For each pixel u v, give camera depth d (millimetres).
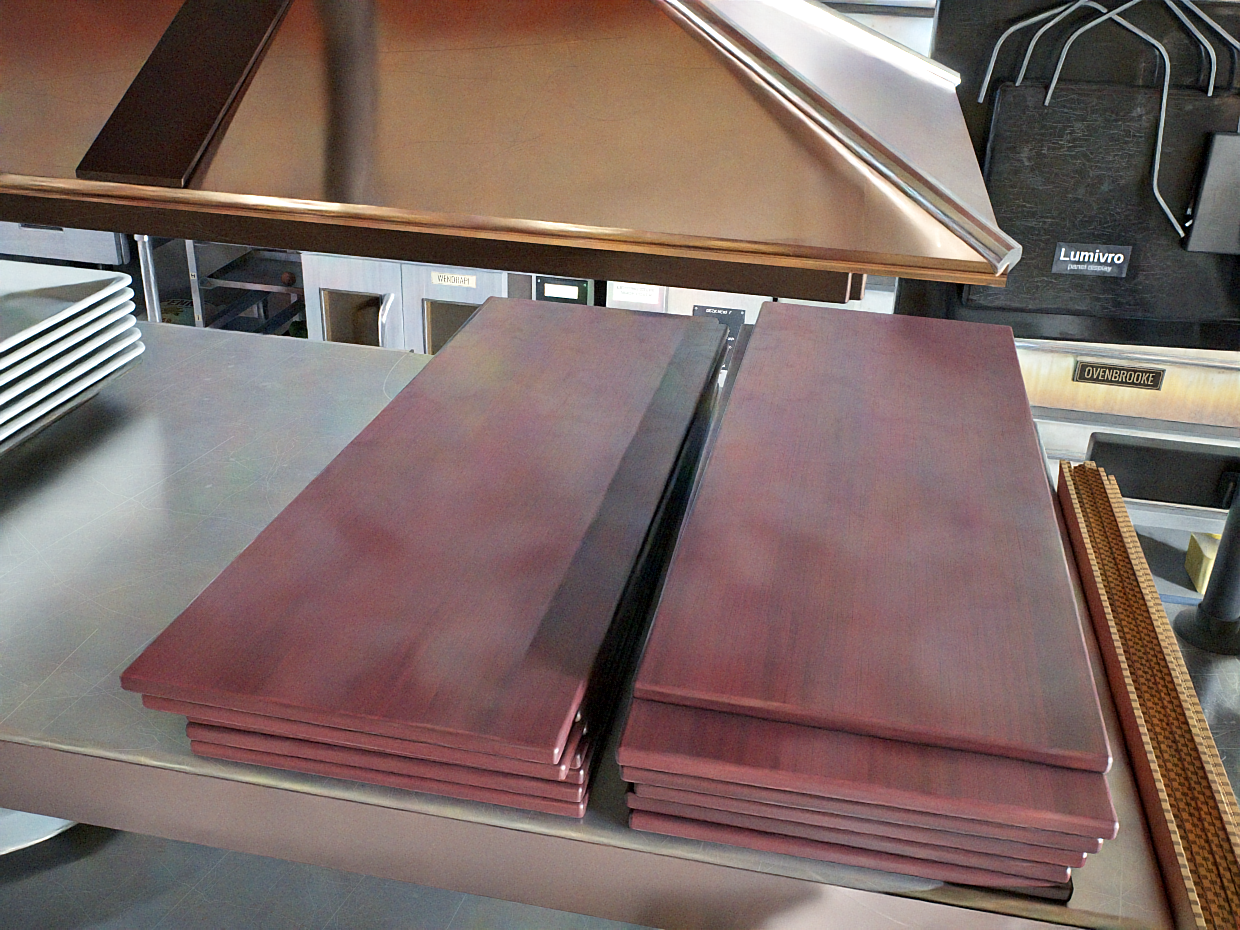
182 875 929
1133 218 1134
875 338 853
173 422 875
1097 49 1090
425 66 482
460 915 904
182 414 888
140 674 488
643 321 894
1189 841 504
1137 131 1100
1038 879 493
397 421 718
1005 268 403
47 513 749
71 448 831
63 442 839
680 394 772
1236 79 1093
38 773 570
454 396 755
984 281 406
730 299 2960
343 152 455
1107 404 2885
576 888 534
